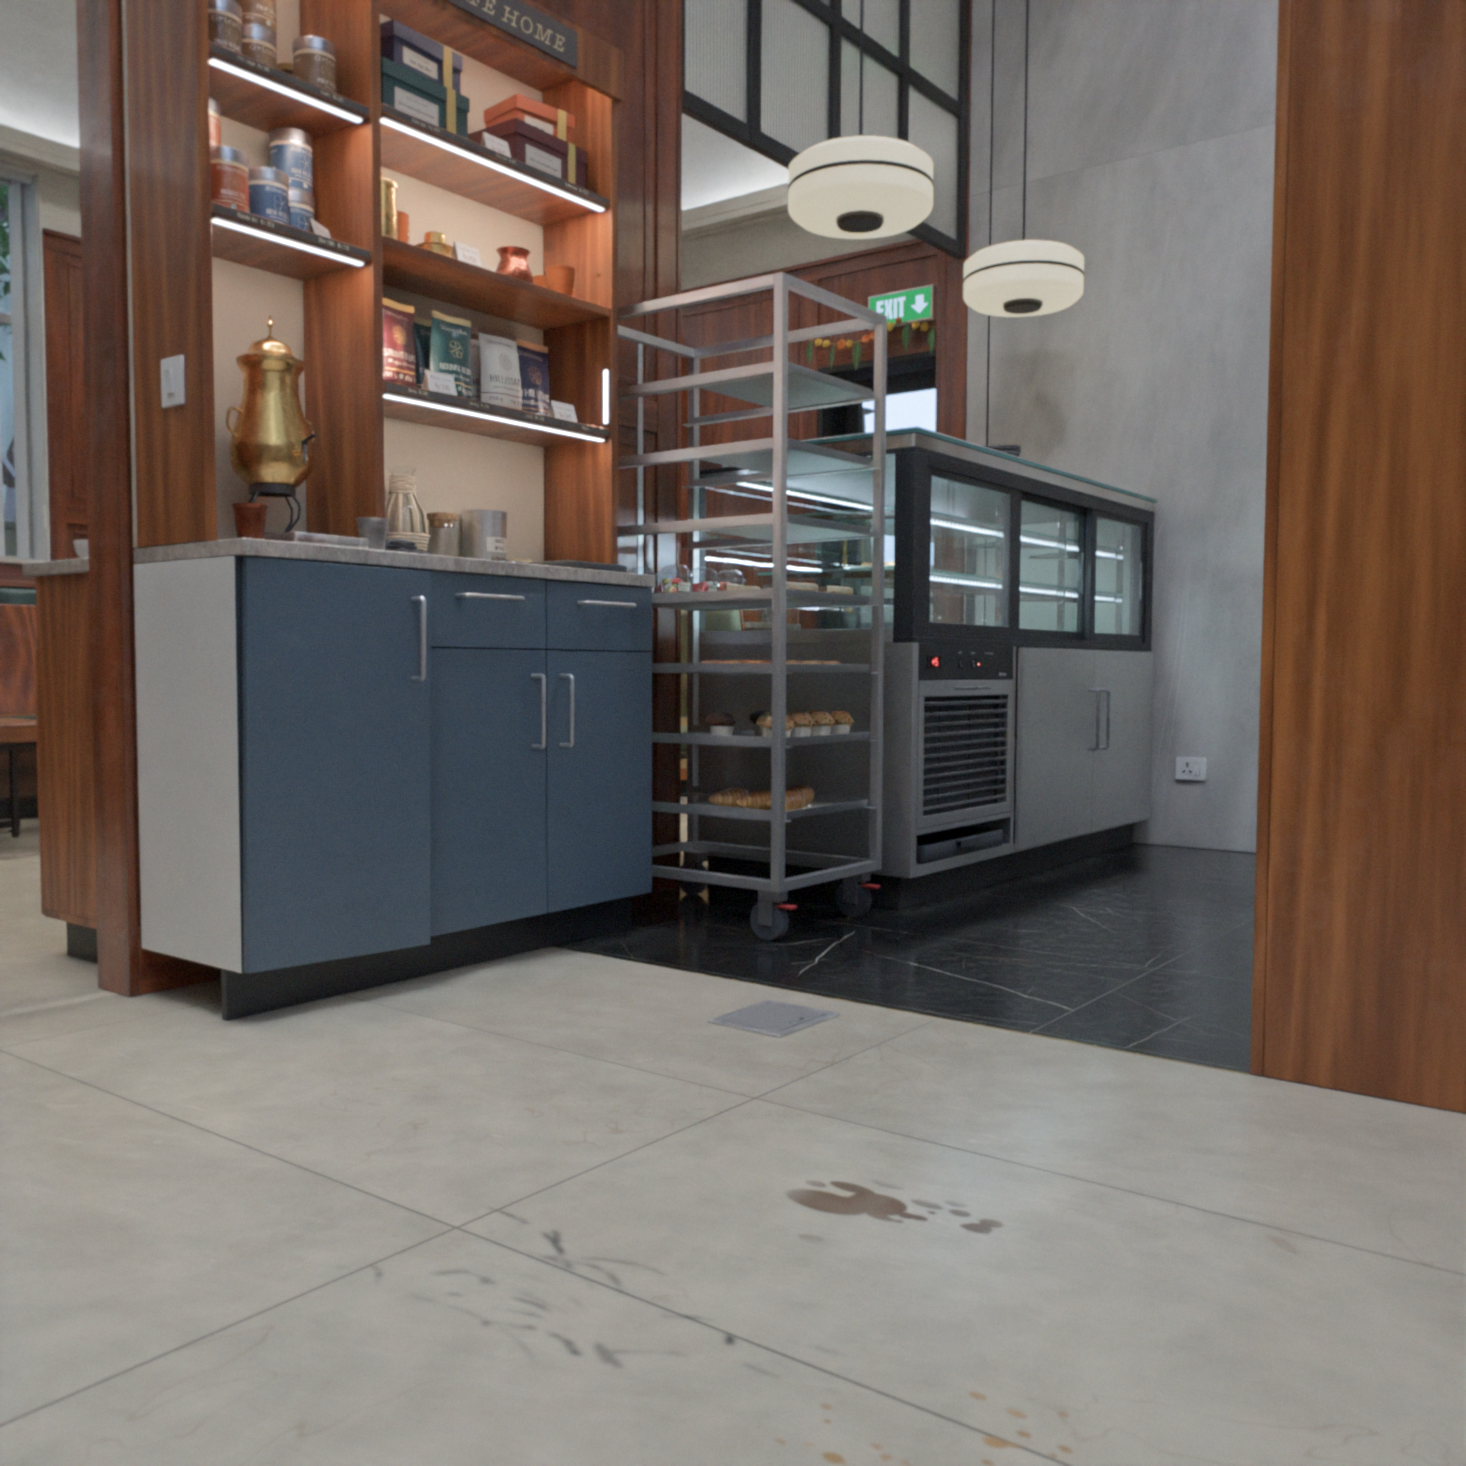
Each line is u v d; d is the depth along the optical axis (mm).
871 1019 2507
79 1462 1101
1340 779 2072
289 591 2453
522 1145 1837
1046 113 5181
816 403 3523
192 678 2494
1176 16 4862
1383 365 2011
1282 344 2099
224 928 2463
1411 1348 1296
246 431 2586
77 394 6394
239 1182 1701
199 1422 1160
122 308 2582
